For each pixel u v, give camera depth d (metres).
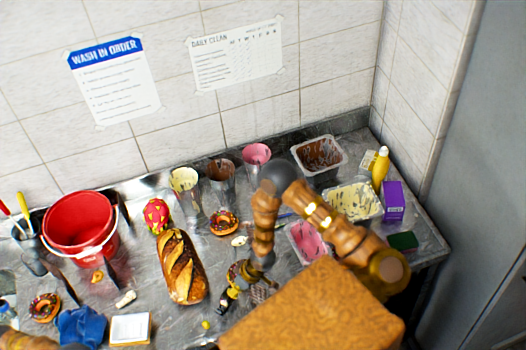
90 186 1.814
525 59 1.162
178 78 1.600
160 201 1.804
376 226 1.788
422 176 1.805
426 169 1.761
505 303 1.679
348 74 1.853
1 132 1.514
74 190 1.801
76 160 1.702
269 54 1.656
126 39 1.436
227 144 1.901
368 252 1.125
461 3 1.295
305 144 1.913
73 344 1.071
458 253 1.768
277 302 1.061
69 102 1.525
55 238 1.693
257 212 1.263
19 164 1.629
